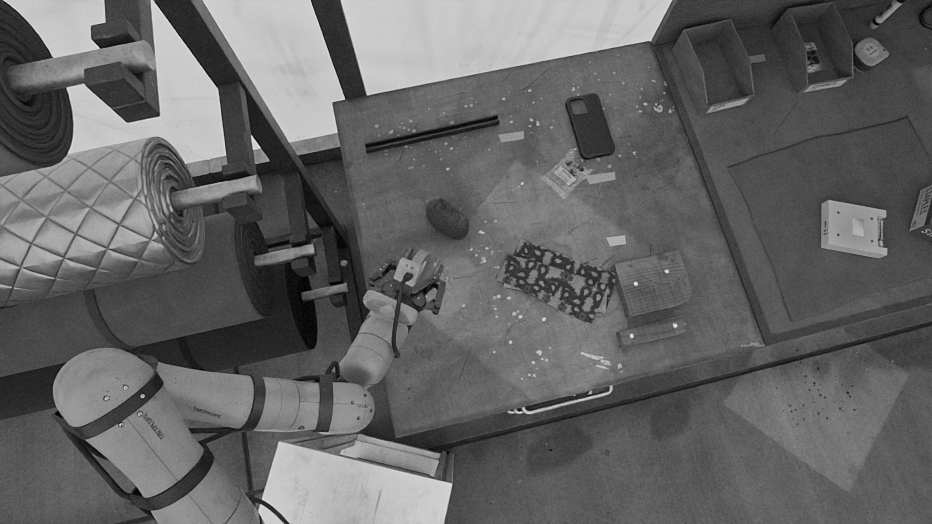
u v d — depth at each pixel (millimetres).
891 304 1154
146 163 854
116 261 863
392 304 885
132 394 576
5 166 579
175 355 1563
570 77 1289
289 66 1706
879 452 1930
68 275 862
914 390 1991
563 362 1111
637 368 1110
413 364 1105
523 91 1277
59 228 822
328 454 1106
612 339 1125
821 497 1887
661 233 1188
